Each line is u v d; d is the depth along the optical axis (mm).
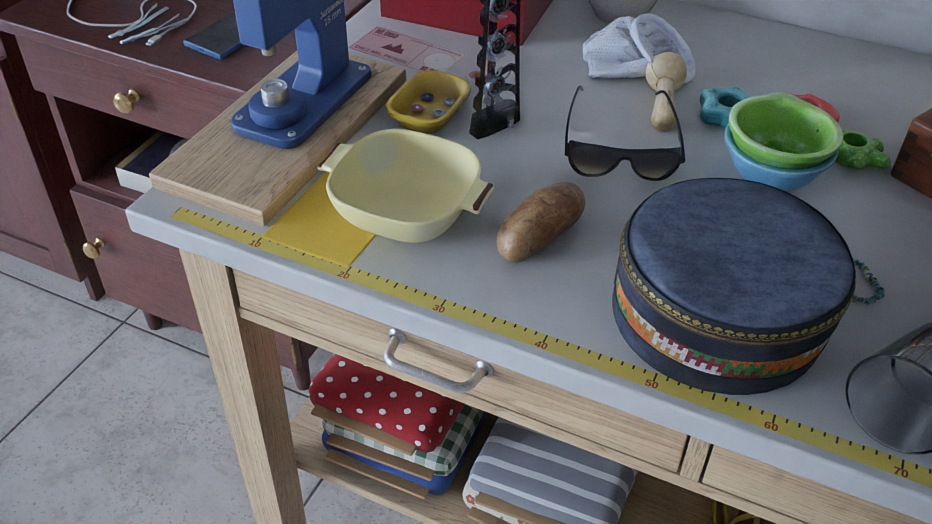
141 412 1739
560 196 871
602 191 967
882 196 968
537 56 1166
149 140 1639
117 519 1572
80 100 1440
